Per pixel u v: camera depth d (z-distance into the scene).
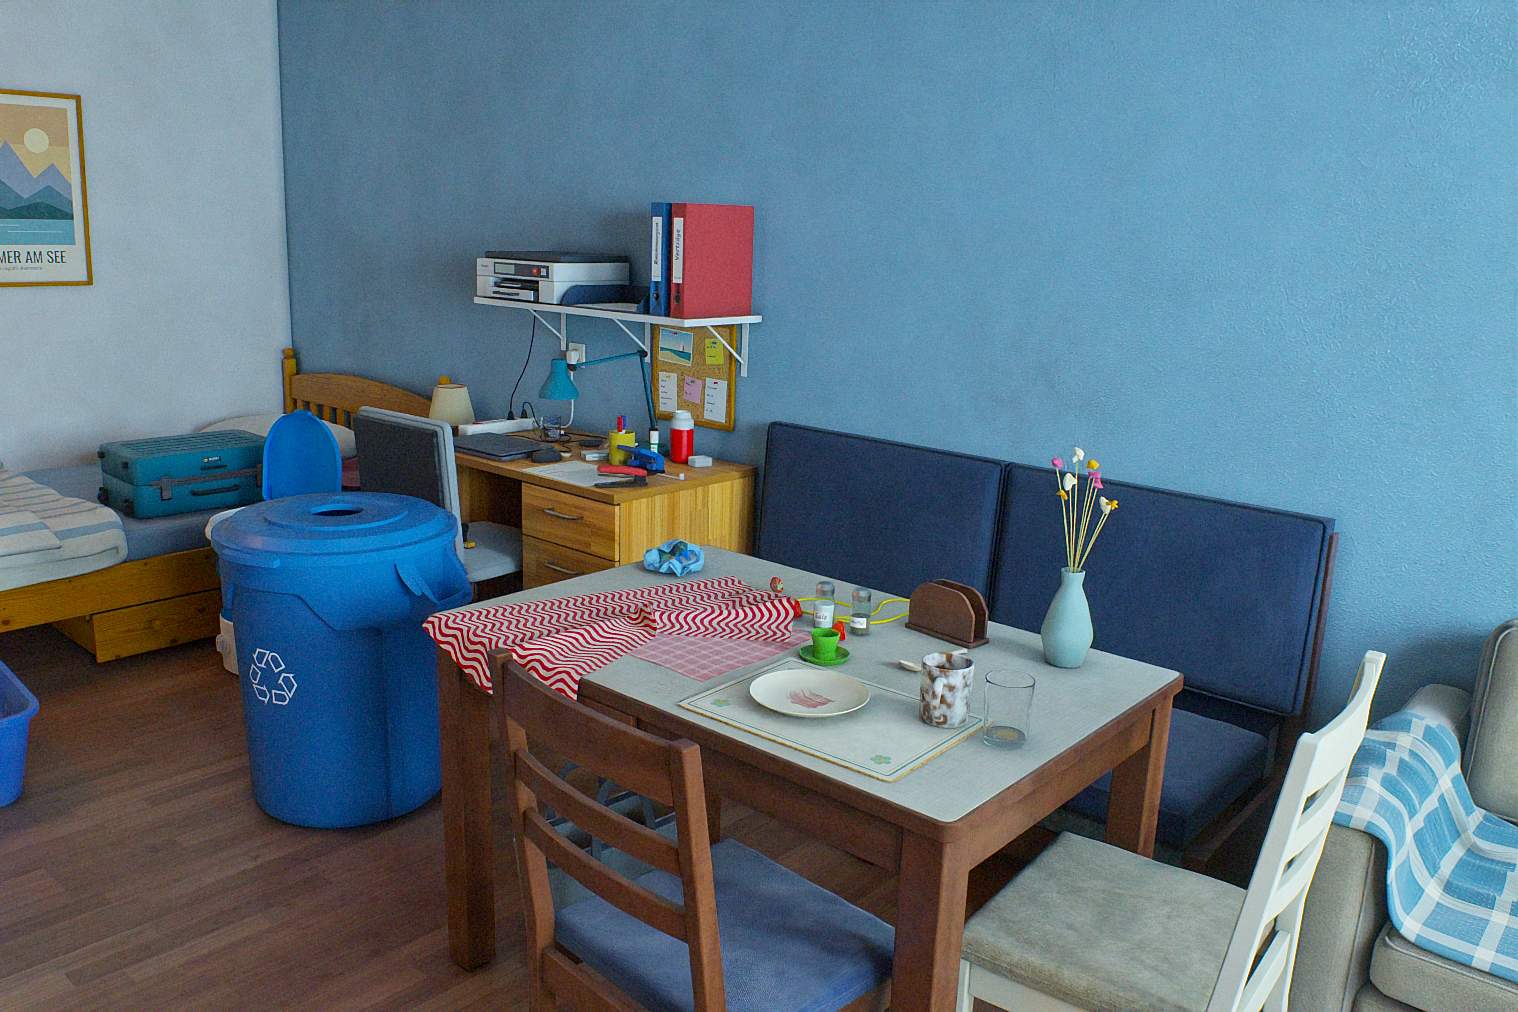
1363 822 1.896
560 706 1.509
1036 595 3.003
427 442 3.403
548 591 2.438
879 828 1.648
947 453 3.166
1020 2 2.929
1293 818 1.464
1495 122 2.317
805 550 3.474
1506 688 2.205
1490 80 2.310
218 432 4.427
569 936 1.774
